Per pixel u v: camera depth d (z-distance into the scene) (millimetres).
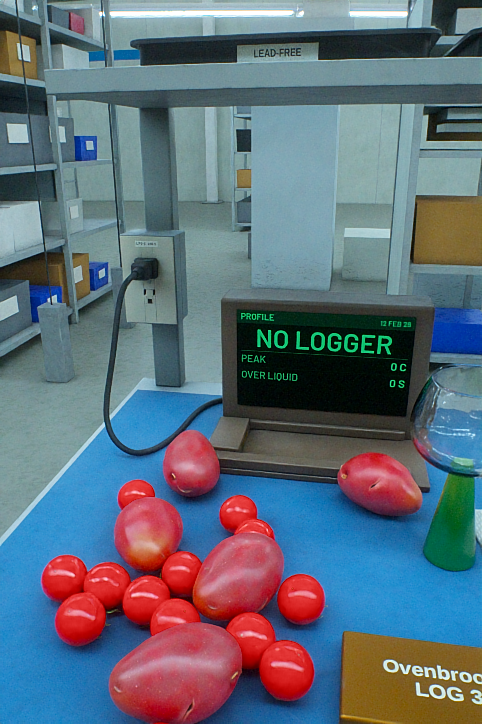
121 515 480
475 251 3034
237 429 674
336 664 396
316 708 365
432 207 2989
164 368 848
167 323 765
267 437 689
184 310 789
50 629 426
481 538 519
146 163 748
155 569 452
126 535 459
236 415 713
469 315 3315
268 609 445
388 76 452
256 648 376
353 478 545
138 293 757
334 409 684
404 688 360
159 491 597
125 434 715
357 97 570
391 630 424
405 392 661
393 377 657
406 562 493
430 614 438
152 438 705
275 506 571
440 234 3033
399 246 3340
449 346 3236
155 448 670
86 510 567
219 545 440
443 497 478
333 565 491
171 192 757
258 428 705
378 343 646
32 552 508
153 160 745
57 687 380
